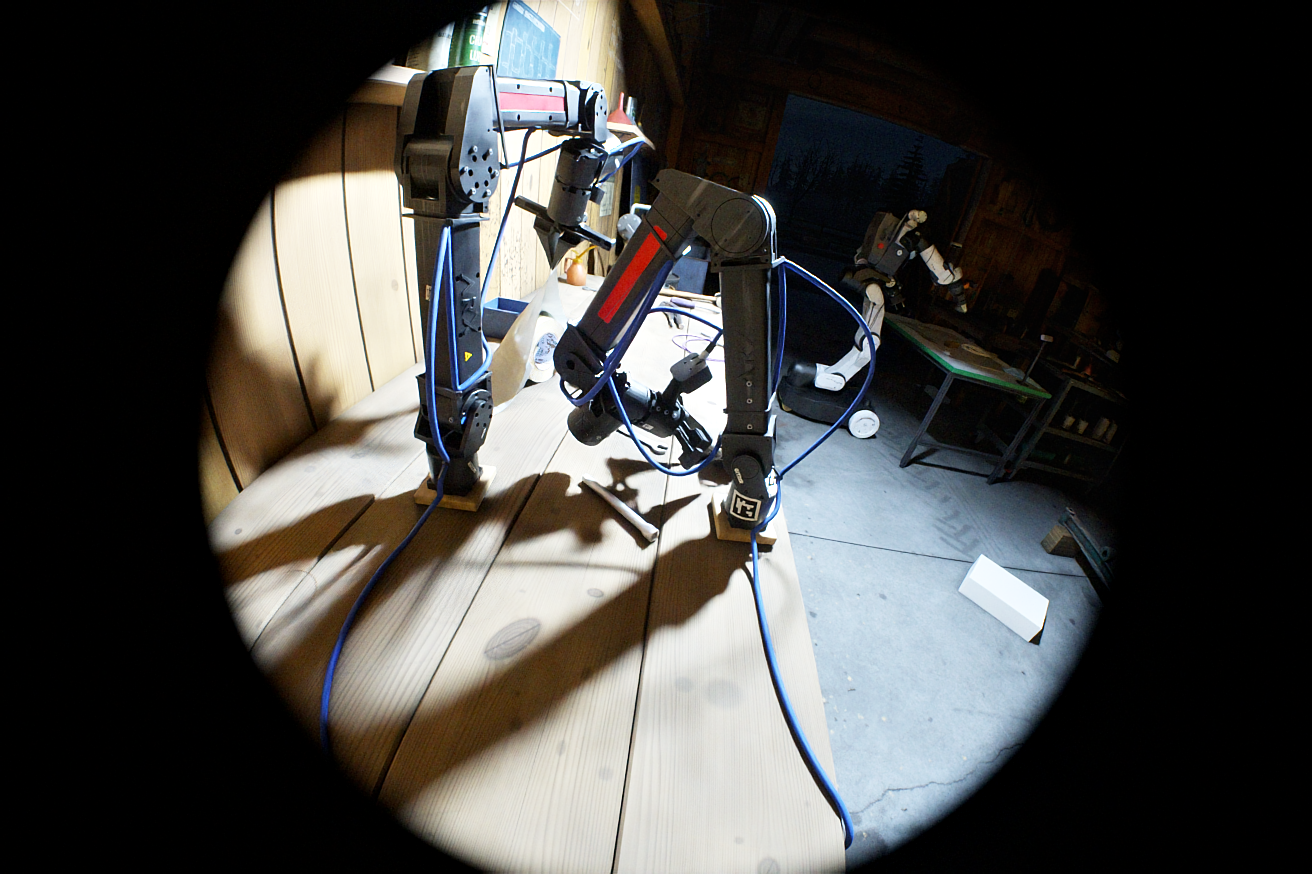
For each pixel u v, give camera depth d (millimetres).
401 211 672
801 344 4494
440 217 355
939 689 1285
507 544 479
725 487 647
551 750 308
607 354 492
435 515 495
